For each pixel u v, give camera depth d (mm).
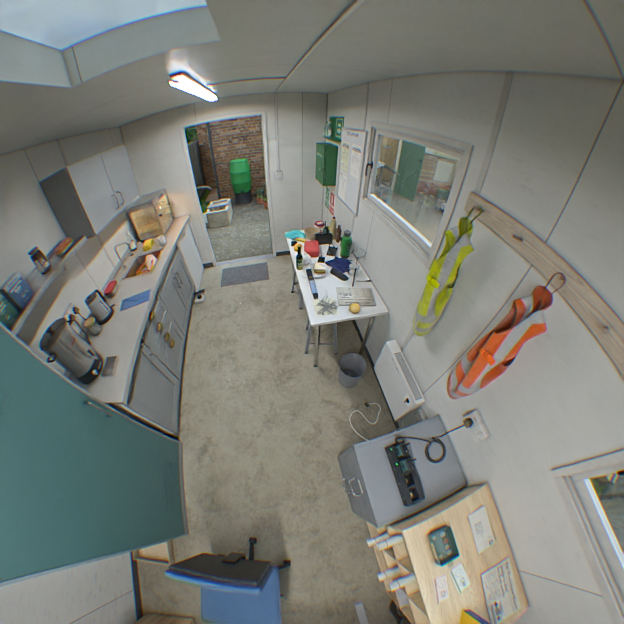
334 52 543
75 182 798
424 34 278
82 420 622
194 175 4735
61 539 248
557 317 443
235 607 513
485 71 364
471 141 593
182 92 953
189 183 2202
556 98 218
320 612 690
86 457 561
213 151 4036
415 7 177
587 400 321
